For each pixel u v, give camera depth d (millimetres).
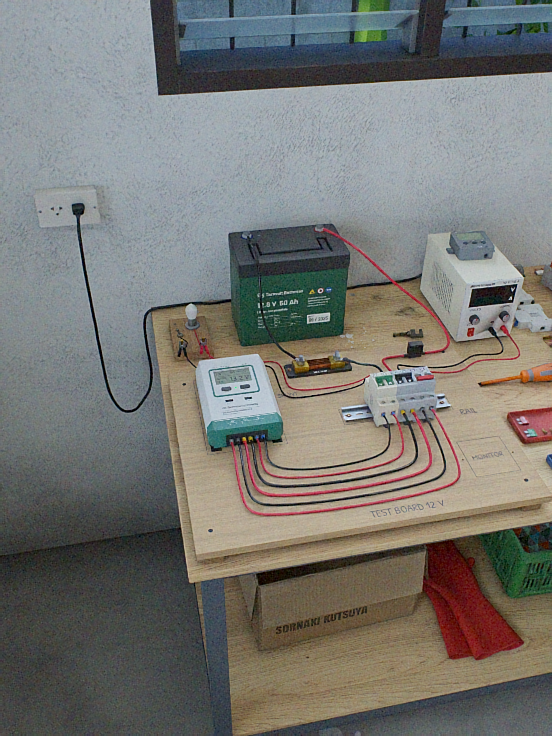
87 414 1836
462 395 1387
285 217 1617
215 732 1456
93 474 1964
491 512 1208
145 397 1782
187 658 1840
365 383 1351
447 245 1609
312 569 1807
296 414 1342
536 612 1723
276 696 1558
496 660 1627
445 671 1606
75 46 1320
